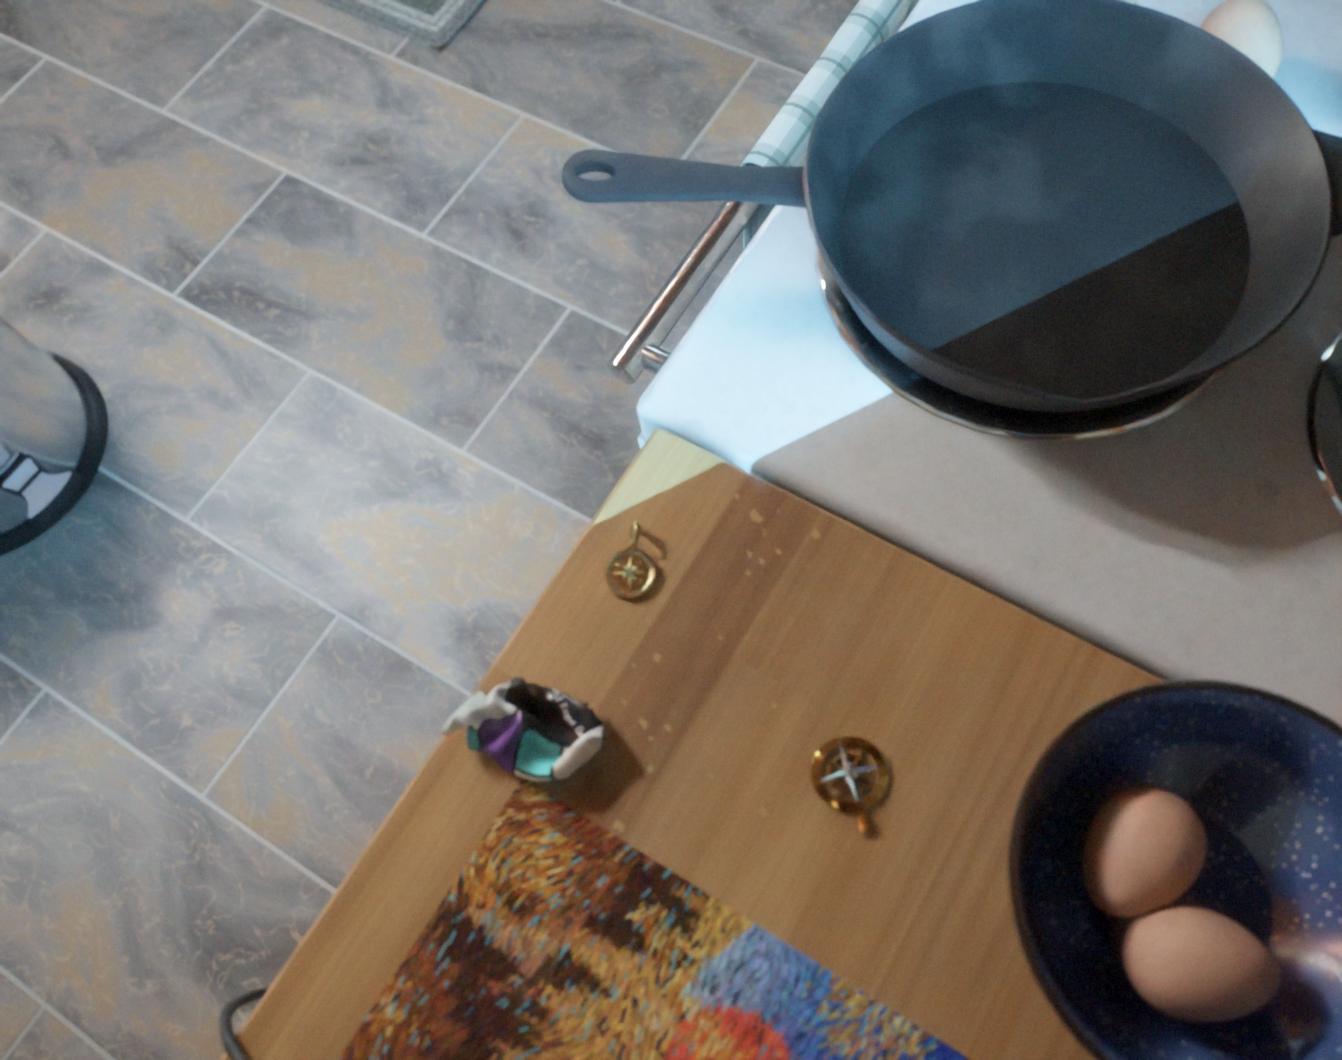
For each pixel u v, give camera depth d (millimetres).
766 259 593
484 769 482
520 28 1925
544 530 1528
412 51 1924
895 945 440
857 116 577
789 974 438
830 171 565
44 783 1439
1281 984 415
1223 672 484
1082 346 535
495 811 474
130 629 1518
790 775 470
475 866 465
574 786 476
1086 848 422
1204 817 447
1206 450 527
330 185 1814
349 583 1519
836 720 478
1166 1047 401
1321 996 405
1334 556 501
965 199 577
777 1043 429
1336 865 420
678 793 471
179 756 1439
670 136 1798
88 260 1792
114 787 1429
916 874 450
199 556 1555
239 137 1875
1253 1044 401
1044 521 519
